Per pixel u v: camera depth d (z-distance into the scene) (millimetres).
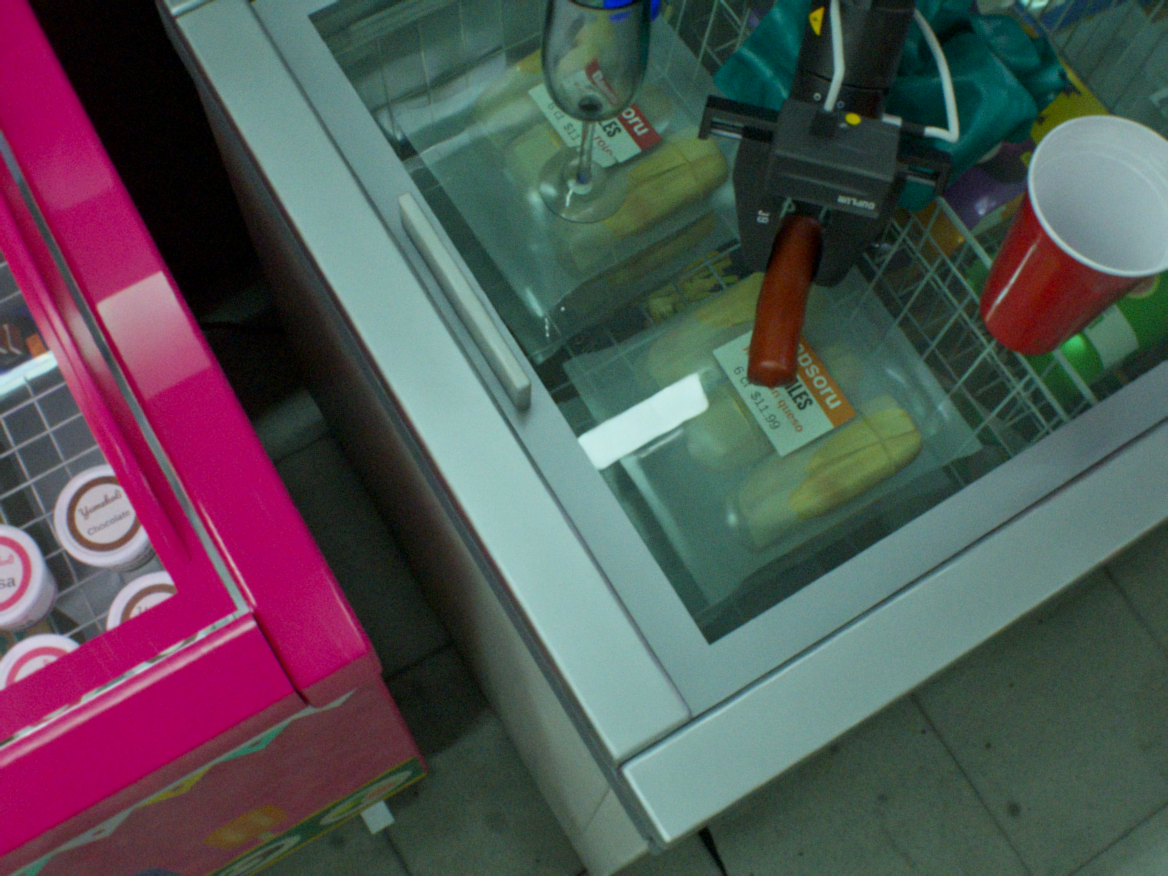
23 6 908
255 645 814
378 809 1470
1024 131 880
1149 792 1572
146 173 1441
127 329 832
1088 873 1537
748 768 736
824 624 788
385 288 831
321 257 837
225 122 913
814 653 760
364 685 924
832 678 755
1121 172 772
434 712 1582
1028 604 774
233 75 883
